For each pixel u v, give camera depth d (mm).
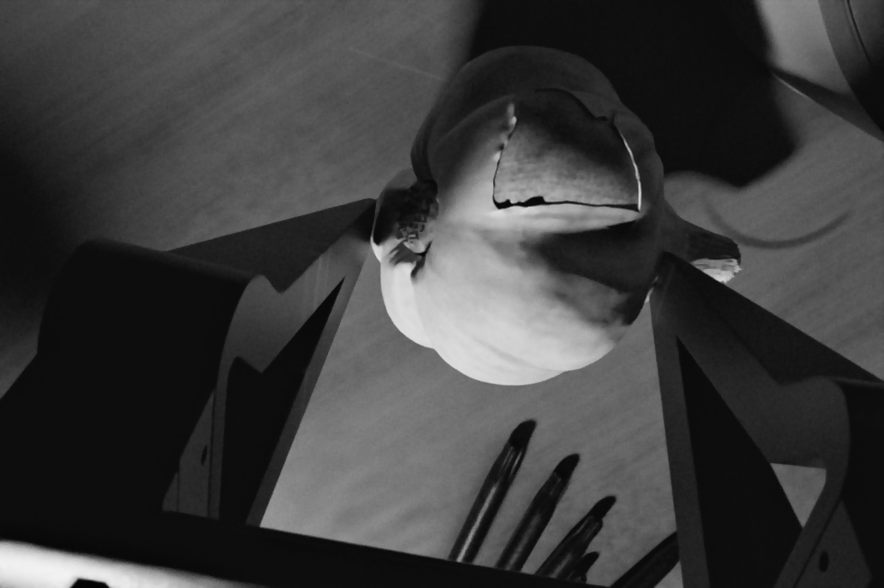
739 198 211
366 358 213
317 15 177
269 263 131
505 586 88
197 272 106
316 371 156
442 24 182
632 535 252
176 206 189
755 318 147
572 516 245
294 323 132
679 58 193
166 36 174
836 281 226
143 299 103
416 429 224
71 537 84
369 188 195
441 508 236
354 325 208
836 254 222
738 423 153
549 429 231
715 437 151
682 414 155
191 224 191
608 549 253
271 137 186
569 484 240
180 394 101
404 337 212
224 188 189
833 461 107
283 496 226
